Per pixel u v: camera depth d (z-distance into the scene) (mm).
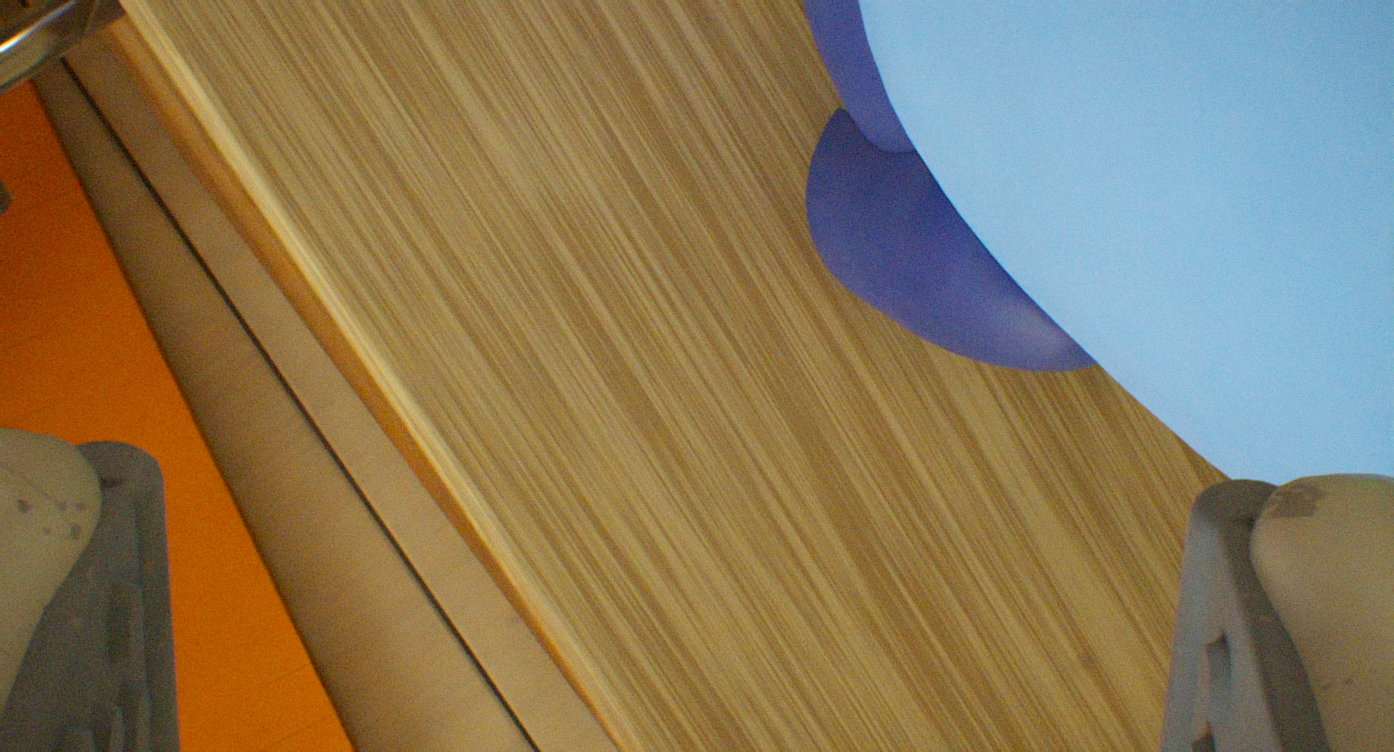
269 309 1350
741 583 452
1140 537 468
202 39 410
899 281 403
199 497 1347
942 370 452
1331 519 111
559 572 443
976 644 465
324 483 1376
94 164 1313
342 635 1395
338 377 1366
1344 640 106
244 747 1381
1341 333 284
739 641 454
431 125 422
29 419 1318
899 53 370
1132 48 294
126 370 1324
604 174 431
